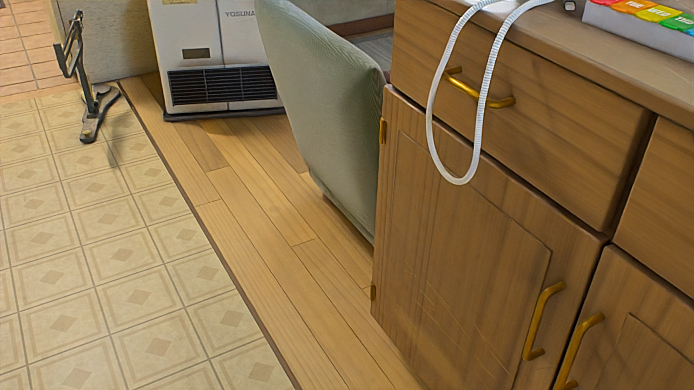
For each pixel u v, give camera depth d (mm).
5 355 1143
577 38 572
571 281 636
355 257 1382
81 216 1490
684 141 479
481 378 847
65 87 2062
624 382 606
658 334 555
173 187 1595
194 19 1718
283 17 1105
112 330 1197
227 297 1274
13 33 2451
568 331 664
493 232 727
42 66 2197
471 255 782
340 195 1269
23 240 1413
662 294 538
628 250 559
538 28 592
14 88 2050
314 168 1364
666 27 534
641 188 527
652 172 513
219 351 1159
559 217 624
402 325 1026
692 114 460
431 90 697
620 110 523
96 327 1202
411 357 1036
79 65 1750
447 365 925
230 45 1781
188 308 1247
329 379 1110
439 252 851
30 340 1173
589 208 586
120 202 1539
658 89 485
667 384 559
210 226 1465
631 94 502
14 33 2451
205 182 1616
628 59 533
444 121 757
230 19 1735
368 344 1178
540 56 588
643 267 558
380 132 897
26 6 2712
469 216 761
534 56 593
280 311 1244
